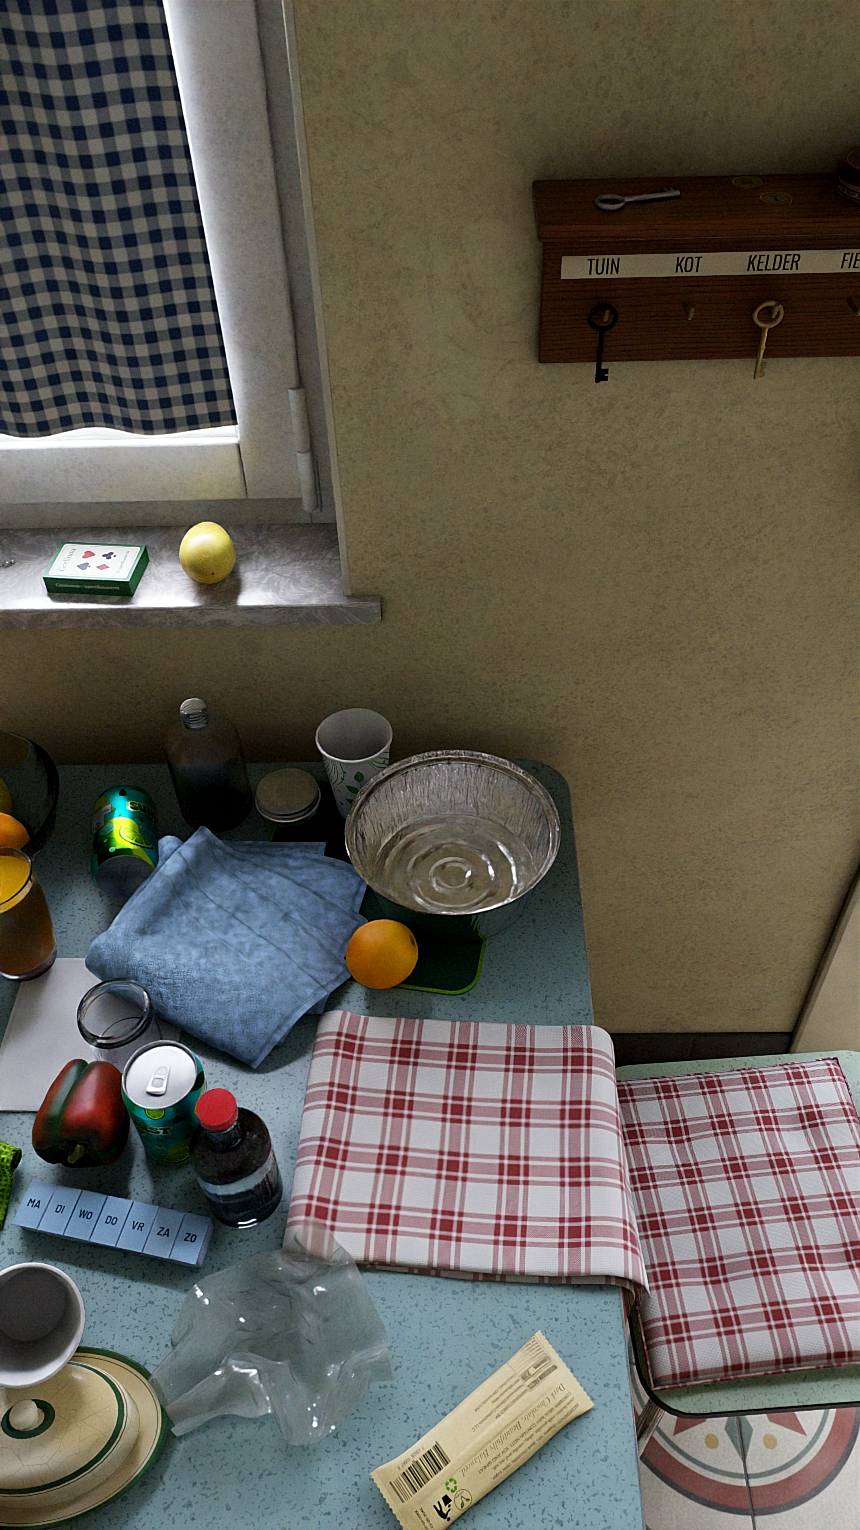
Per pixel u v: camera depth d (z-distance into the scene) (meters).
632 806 1.406
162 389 1.100
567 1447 0.830
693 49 0.811
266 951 1.088
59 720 1.305
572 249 0.900
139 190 0.974
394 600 1.174
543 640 1.212
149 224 0.995
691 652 1.223
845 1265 1.186
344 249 0.915
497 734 1.316
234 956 1.085
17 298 1.039
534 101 0.836
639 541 1.119
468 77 0.825
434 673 1.248
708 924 1.586
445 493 1.080
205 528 1.174
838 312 0.935
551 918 1.151
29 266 1.026
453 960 1.116
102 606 1.171
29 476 1.197
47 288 1.043
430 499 1.085
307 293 1.074
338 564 1.209
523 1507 0.805
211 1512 0.808
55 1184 0.953
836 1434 1.500
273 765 1.307
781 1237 1.197
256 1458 0.830
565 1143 0.981
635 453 1.048
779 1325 1.141
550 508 1.092
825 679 1.250
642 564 1.139
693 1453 1.489
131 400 1.107
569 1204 0.945
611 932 1.601
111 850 1.127
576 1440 0.832
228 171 0.976
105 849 1.131
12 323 1.052
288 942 1.098
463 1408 0.833
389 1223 0.937
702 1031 1.795
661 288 0.922
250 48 0.909
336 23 0.801
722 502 1.085
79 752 1.343
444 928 1.100
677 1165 1.258
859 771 1.357
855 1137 1.275
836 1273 1.181
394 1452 0.830
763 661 1.231
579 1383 0.852
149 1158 0.989
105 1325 0.896
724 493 1.078
